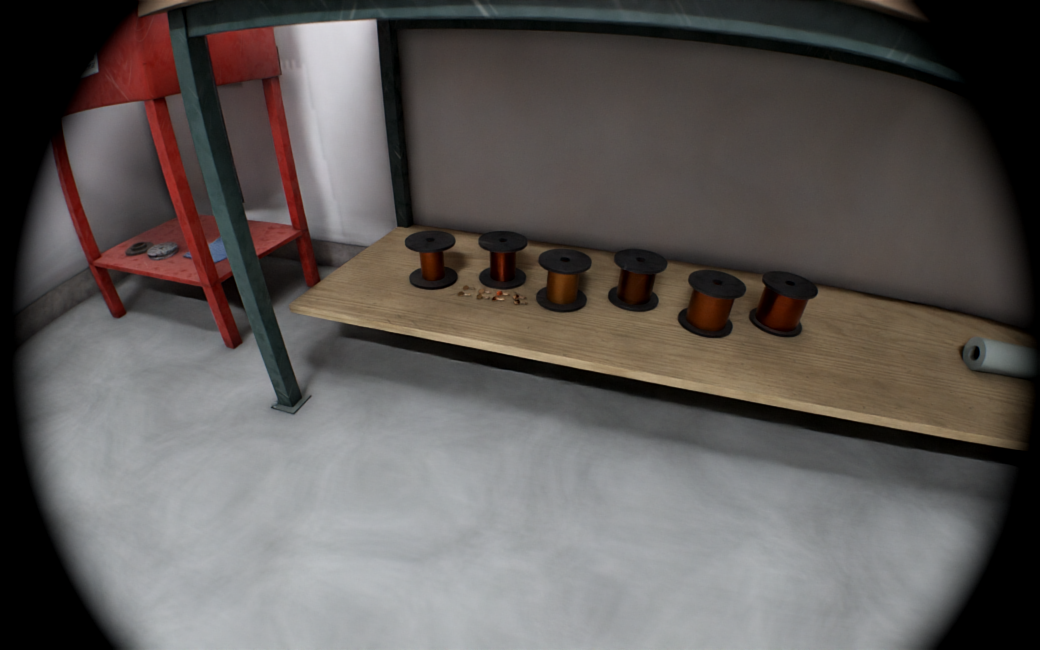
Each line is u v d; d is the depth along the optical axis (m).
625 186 1.252
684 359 0.910
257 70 1.096
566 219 1.351
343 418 1.039
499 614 0.695
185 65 0.629
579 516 0.850
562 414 1.077
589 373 1.210
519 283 1.139
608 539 0.812
